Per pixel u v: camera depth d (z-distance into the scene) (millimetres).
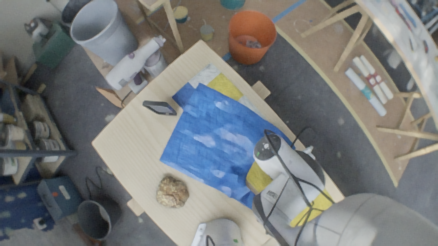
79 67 1445
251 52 1203
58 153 1137
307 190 329
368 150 1386
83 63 1447
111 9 667
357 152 1385
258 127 625
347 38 1469
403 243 74
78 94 1424
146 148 636
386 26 683
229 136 628
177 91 650
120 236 1333
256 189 625
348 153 1385
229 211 620
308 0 1500
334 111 1412
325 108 1413
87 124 1403
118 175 628
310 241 178
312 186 322
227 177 613
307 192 329
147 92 651
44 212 1011
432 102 651
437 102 650
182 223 616
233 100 644
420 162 1372
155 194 624
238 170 619
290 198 335
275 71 1435
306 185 330
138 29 888
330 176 1371
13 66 1074
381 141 1391
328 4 1502
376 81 1408
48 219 985
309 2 1498
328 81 1430
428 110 1422
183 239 611
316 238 170
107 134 640
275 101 1416
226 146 632
